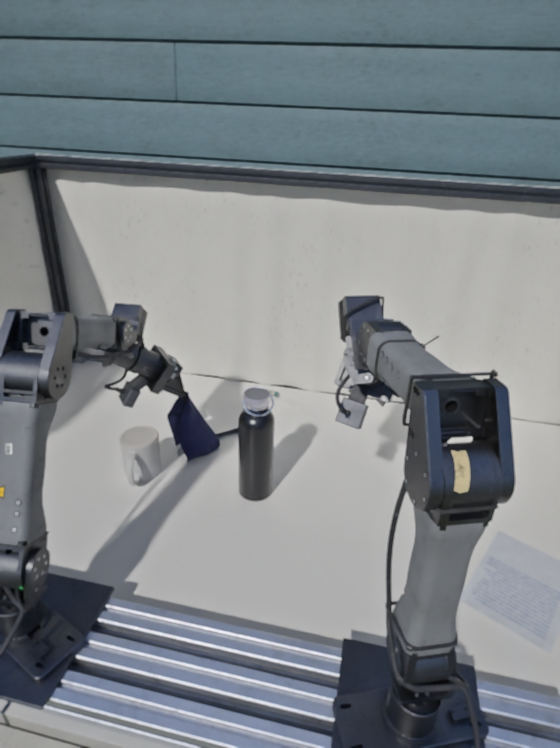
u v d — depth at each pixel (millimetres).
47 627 724
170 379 1043
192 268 1369
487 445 483
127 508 1017
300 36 1106
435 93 1103
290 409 1370
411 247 1224
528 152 1117
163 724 632
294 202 1237
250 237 1300
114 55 1208
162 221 1324
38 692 655
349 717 633
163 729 628
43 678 665
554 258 1170
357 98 1138
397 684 606
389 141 1165
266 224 1272
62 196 1353
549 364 1281
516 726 668
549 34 1014
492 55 1054
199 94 1203
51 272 1429
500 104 1086
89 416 1304
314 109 1171
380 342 622
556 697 681
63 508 1011
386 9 1054
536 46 1026
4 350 680
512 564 927
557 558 944
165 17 1146
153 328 1491
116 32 1179
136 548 928
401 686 604
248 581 873
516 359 1304
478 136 1124
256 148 1232
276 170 1191
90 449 1182
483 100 1089
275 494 1070
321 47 1112
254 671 695
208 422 1300
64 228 1398
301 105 1167
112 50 1204
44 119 1312
